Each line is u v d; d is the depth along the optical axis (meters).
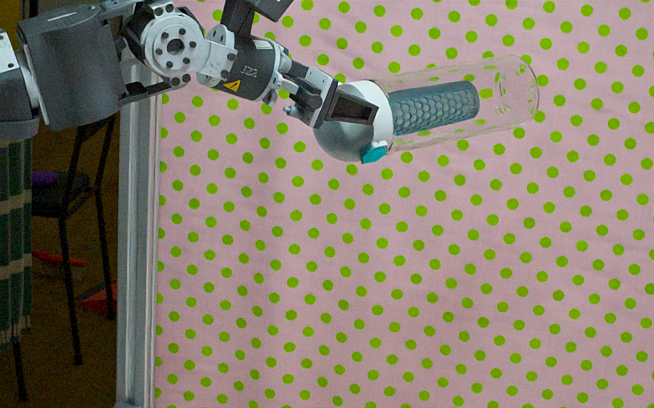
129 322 1.821
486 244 1.744
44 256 4.709
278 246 1.794
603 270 1.730
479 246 1.747
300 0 1.711
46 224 5.258
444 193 1.743
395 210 1.756
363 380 1.818
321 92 1.256
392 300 1.788
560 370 1.772
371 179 1.749
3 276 3.451
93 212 5.439
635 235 1.709
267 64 1.284
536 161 1.709
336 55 1.726
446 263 1.764
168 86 1.277
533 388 1.783
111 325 4.314
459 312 1.775
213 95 1.768
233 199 1.802
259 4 1.224
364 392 1.822
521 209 1.727
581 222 1.718
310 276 1.806
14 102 1.203
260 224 1.796
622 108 1.675
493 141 1.711
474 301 1.765
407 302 1.788
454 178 1.735
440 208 1.748
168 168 1.802
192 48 1.243
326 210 1.780
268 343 1.831
